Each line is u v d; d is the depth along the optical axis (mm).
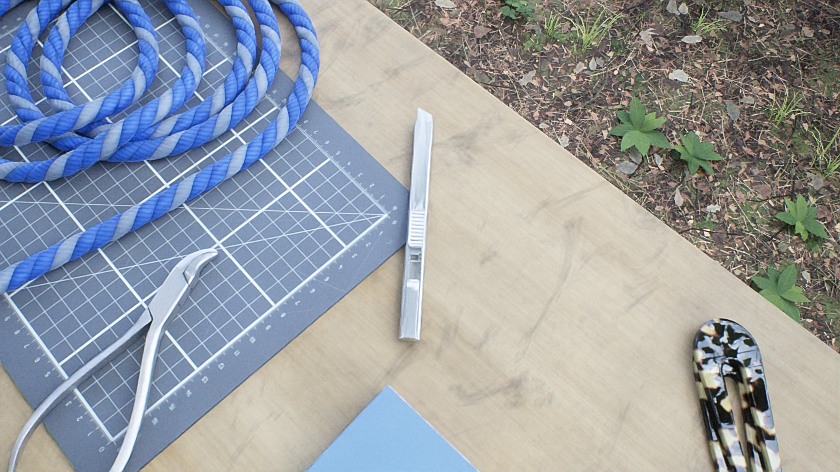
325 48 424
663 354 346
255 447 322
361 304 353
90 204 371
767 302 359
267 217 370
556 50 1386
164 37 421
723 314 356
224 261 358
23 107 383
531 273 363
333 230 368
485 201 381
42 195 372
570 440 326
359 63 419
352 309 352
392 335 346
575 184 387
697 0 1455
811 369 344
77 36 420
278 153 387
